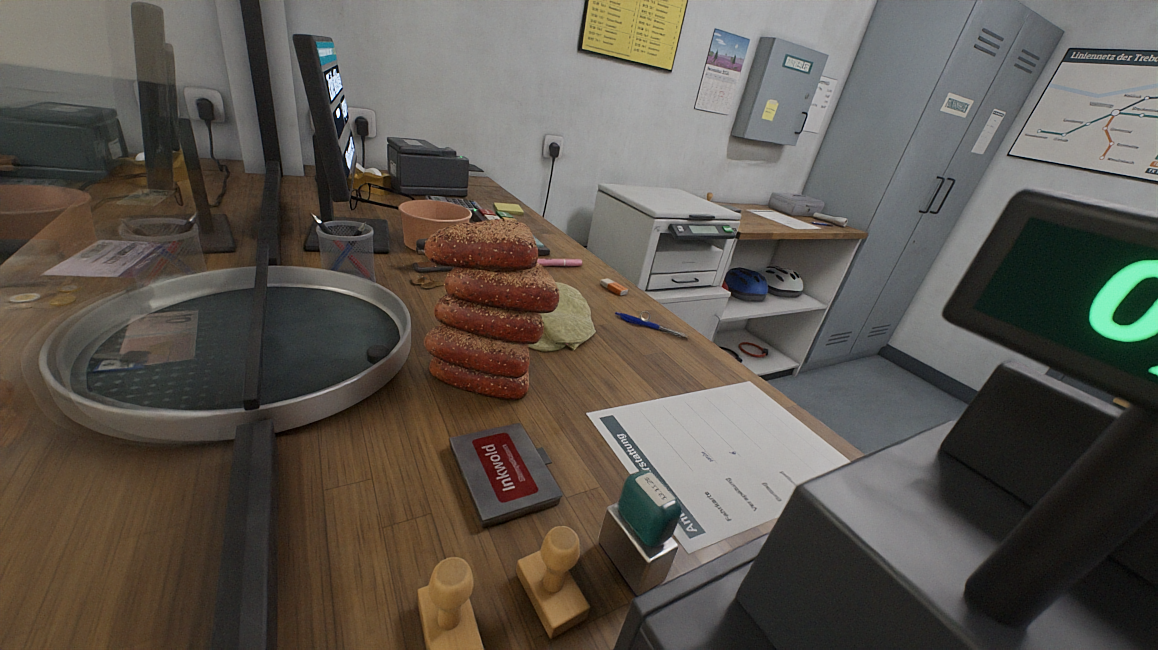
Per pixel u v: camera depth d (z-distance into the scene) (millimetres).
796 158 2480
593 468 502
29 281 630
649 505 353
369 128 1453
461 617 326
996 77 2193
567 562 328
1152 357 139
